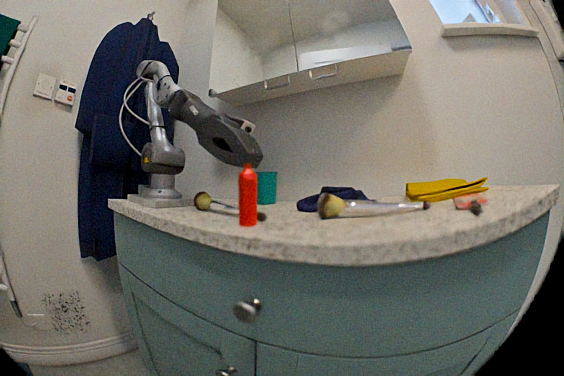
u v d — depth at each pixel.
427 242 0.118
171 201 0.425
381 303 0.130
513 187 0.109
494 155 0.277
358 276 0.154
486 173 0.288
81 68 0.613
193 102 0.451
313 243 0.178
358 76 0.534
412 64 0.474
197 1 1.169
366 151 0.518
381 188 0.474
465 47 0.361
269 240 0.202
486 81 0.311
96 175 0.575
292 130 0.653
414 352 0.075
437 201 0.241
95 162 0.535
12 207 0.301
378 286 0.139
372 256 0.144
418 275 0.119
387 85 0.513
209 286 0.241
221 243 0.232
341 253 0.161
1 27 0.215
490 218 0.083
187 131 0.916
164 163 0.474
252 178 0.283
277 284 0.195
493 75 0.291
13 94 0.348
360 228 0.204
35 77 0.430
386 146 0.489
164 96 0.499
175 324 0.259
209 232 0.245
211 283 0.240
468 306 0.061
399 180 0.451
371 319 0.128
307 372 0.130
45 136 0.471
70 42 0.555
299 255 0.181
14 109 0.354
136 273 0.342
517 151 0.211
